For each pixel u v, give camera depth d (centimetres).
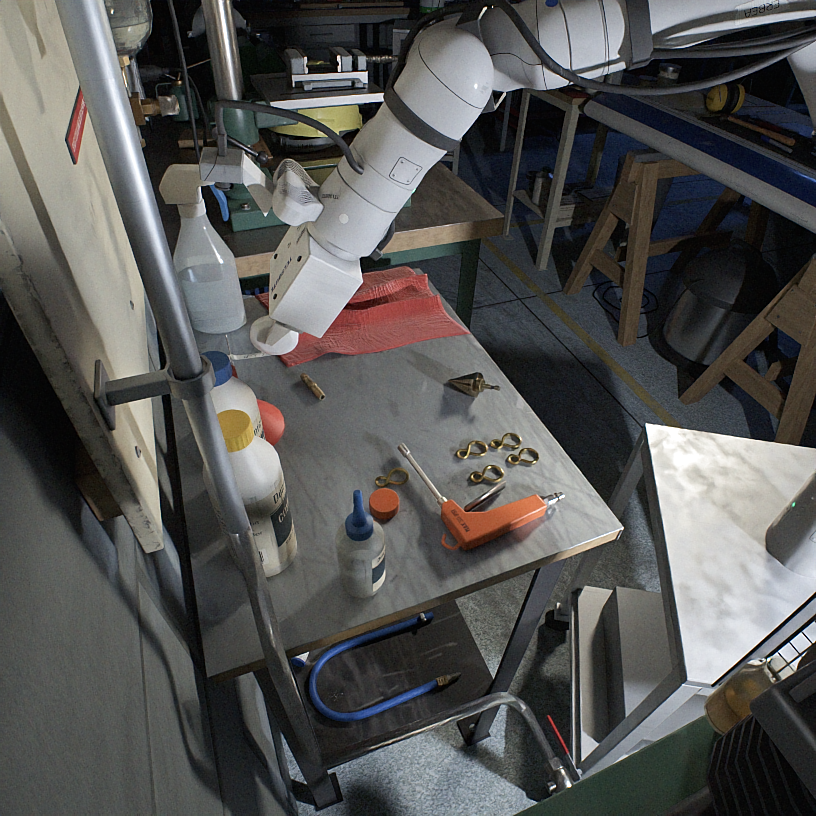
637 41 39.1
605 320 240.8
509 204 281.1
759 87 524.9
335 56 92.7
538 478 64.9
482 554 57.2
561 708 124.4
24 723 17.7
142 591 38.4
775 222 327.5
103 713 24.8
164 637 41.0
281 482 48.3
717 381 191.2
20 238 20.6
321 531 58.7
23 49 26.7
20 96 24.5
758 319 164.6
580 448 184.4
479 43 39.8
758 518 76.2
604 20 38.8
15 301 21.0
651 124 187.2
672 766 42.5
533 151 400.2
